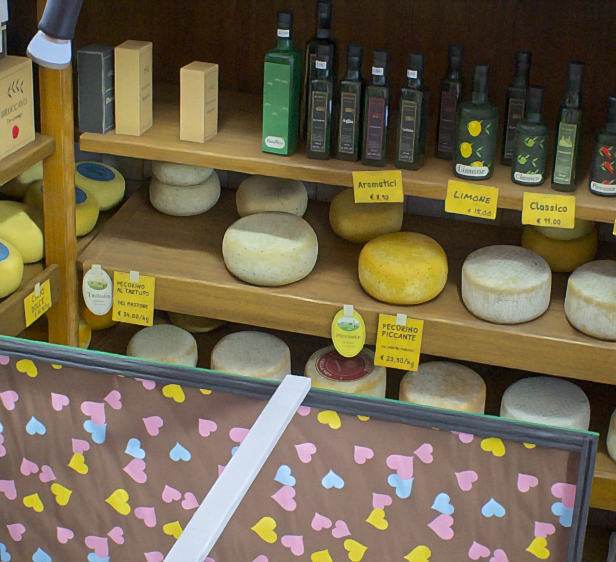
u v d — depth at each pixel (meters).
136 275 2.806
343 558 2.087
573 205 2.489
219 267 2.866
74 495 2.180
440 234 2.972
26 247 2.804
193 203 3.019
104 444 2.129
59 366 2.098
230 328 3.158
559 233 2.787
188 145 2.704
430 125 2.889
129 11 3.072
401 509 2.028
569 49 2.819
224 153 2.667
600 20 2.779
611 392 2.939
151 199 3.059
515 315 2.659
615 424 2.715
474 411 2.784
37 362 2.107
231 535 2.127
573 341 2.589
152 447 2.106
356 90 2.594
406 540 2.045
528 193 2.506
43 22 1.687
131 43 2.729
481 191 2.531
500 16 2.836
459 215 3.019
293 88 2.613
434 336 2.667
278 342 2.962
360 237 2.918
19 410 2.149
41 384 2.120
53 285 2.816
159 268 2.865
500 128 2.890
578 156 2.515
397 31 2.911
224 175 3.150
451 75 2.626
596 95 2.836
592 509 3.183
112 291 2.840
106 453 2.134
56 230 2.800
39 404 2.134
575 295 2.626
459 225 3.004
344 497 2.047
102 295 2.848
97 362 2.053
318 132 2.630
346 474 2.031
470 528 2.008
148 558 2.186
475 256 2.731
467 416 1.936
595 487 2.683
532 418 2.722
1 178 2.538
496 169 2.642
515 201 2.521
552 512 1.962
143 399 2.079
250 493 2.089
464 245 2.932
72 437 2.140
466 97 2.661
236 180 3.146
